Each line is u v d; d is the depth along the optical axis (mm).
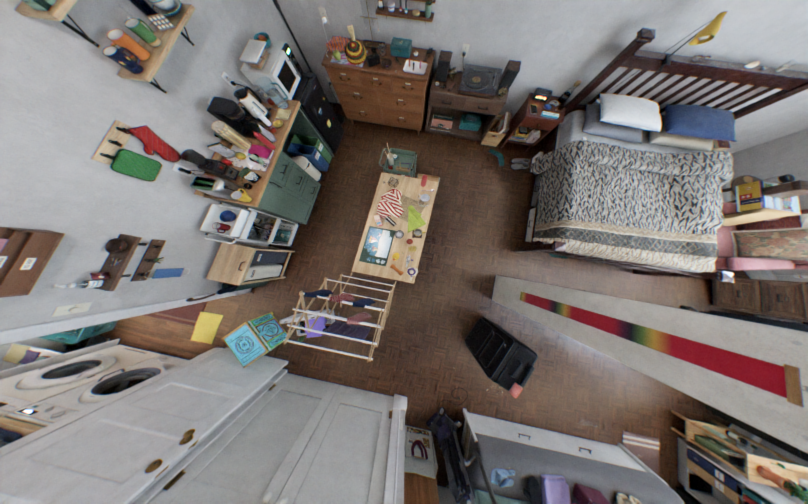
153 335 2149
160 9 1052
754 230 1829
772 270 2057
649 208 1727
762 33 1319
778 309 1747
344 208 2411
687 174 1688
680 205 1686
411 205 1617
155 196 1252
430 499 1489
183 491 1022
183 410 1342
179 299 1528
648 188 1761
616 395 1998
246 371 1820
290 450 1316
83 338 1947
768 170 2027
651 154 1757
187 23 1198
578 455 1703
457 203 2409
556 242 1647
